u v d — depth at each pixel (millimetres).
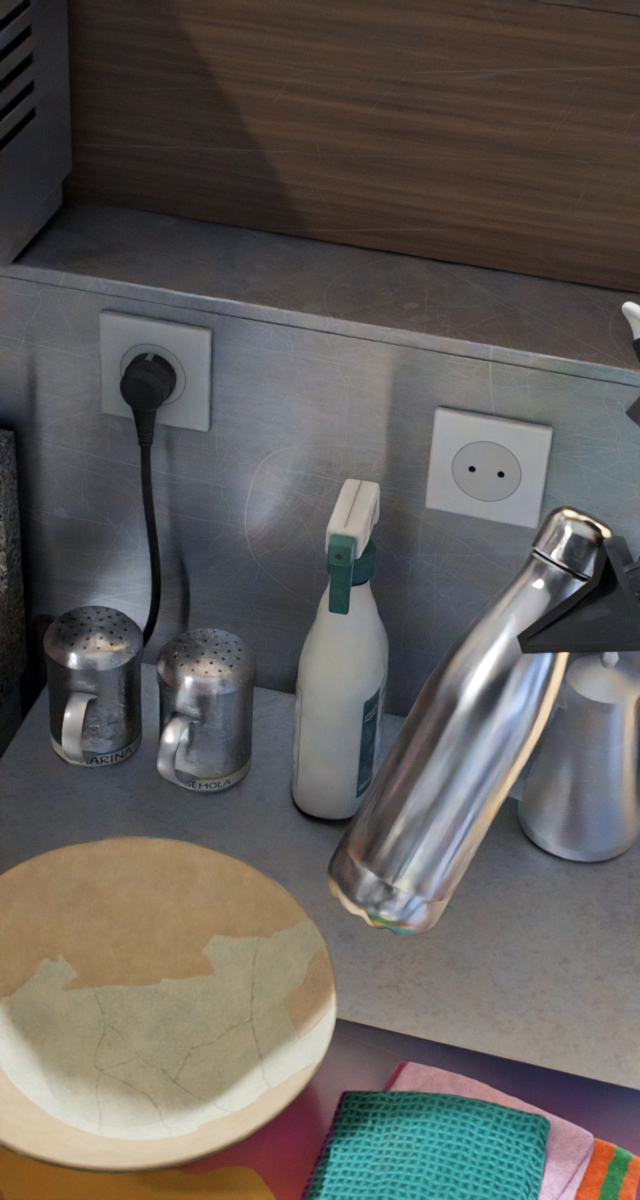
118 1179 1098
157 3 1290
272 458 1354
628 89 1241
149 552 1436
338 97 1297
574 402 1264
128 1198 1088
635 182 1278
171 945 1210
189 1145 1060
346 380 1299
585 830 1319
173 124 1341
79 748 1328
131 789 1371
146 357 1309
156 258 1331
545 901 1302
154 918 1214
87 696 1334
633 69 1233
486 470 1303
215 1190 1096
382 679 1309
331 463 1344
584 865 1333
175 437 1365
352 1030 1197
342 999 1221
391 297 1303
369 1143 1100
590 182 1287
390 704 1464
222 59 1302
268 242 1361
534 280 1336
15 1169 1100
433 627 1408
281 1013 1151
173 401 1336
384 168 1319
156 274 1311
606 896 1310
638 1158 1114
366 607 1275
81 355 1344
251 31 1285
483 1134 1093
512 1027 1210
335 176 1333
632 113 1250
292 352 1297
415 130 1297
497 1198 1058
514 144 1284
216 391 1332
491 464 1299
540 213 1310
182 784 1370
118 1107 1128
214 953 1201
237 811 1358
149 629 1442
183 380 1323
